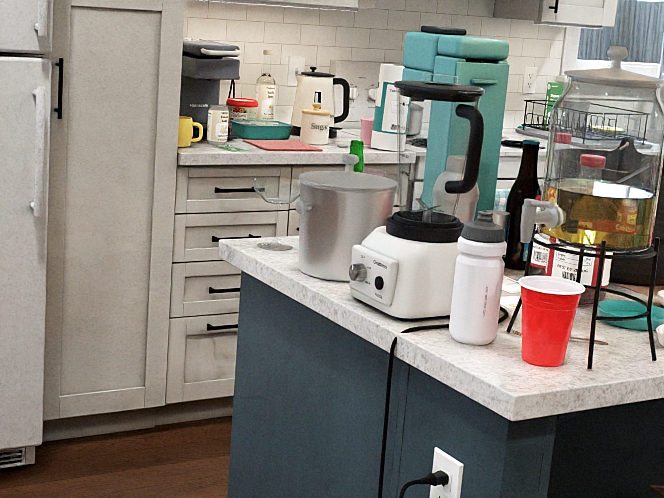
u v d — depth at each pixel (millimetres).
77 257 3371
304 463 2115
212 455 3529
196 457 3505
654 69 5339
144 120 3379
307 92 4023
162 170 3436
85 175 3326
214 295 3647
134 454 3490
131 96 3342
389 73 3794
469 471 1679
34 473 3301
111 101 3315
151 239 3471
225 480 3359
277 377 2194
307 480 2108
